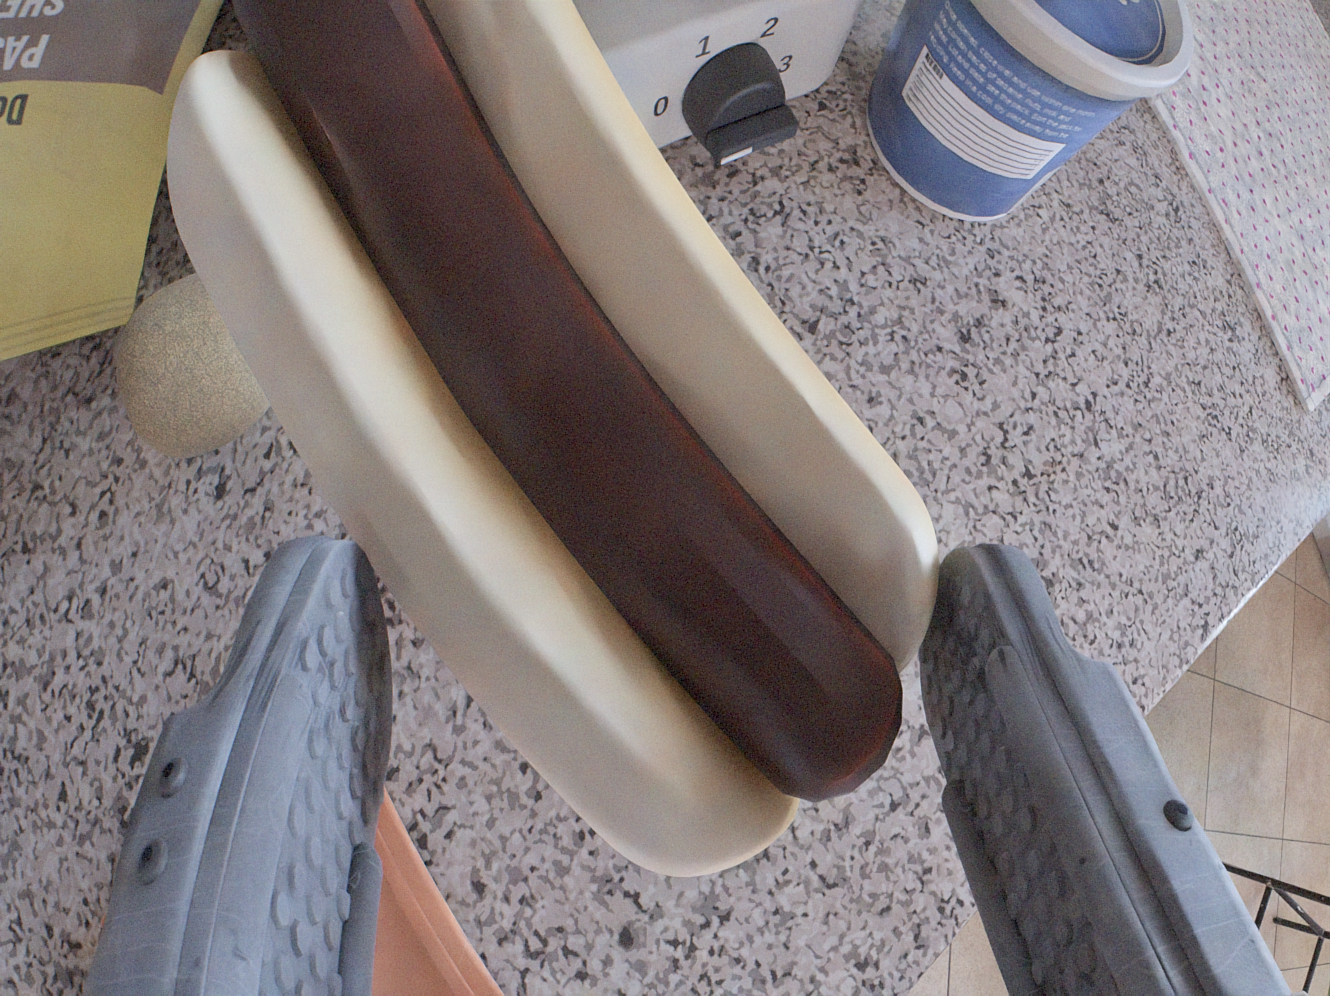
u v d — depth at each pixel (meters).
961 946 1.181
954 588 0.089
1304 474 0.378
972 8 0.130
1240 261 0.333
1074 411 0.262
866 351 0.199
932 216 0.210
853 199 0.188
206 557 0.051
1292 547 0.369
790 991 0.189
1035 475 0.250
